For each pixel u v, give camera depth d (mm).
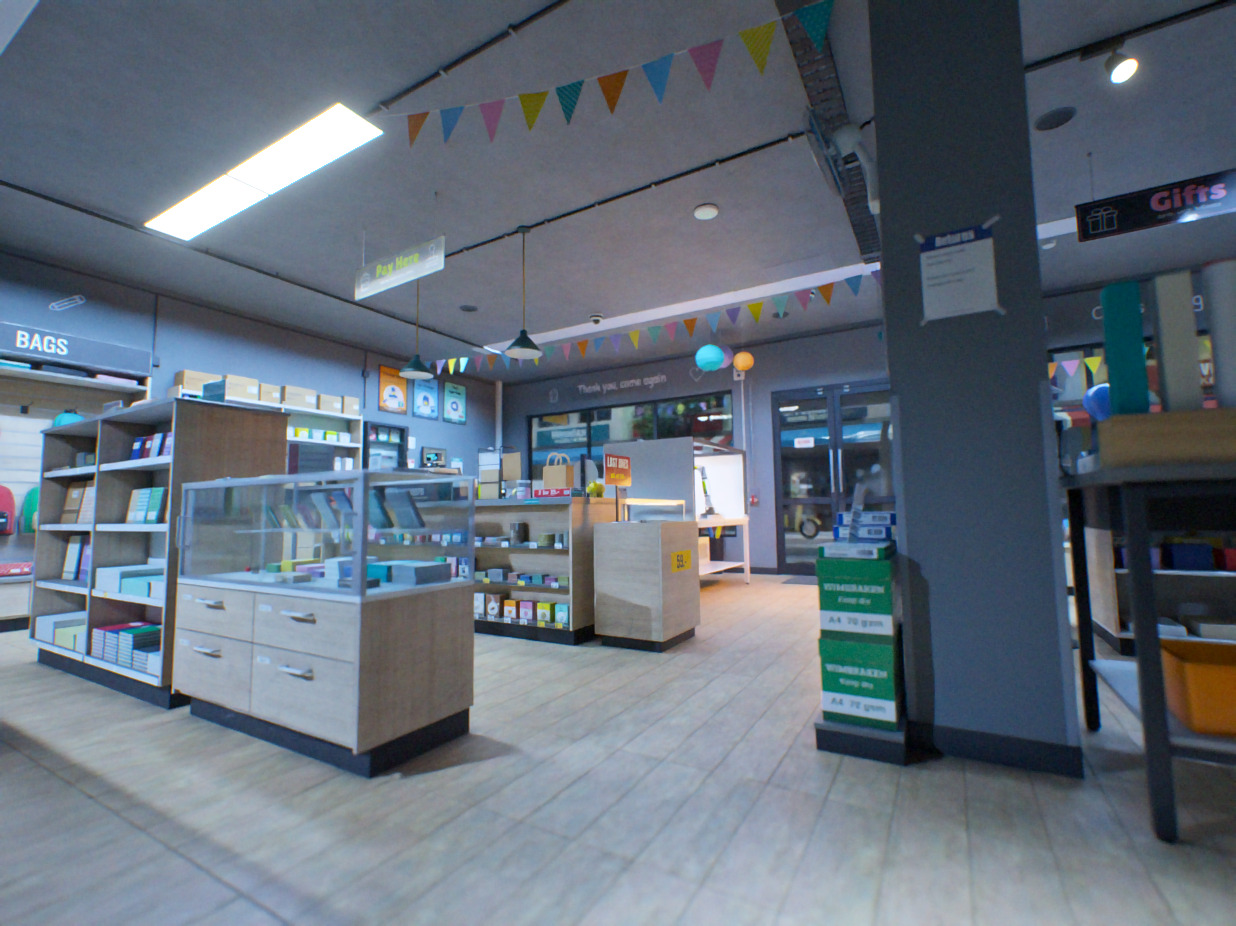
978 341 1856
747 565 6076
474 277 5206
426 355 7738
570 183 3740
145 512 2771
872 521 2186
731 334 7004
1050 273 5301
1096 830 1389
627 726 2105
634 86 2895
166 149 3337
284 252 4660
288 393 6088
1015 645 1752
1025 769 1716
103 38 2560
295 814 1517
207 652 2076
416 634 1870
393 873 1261
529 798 1584
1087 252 4871
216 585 2143
